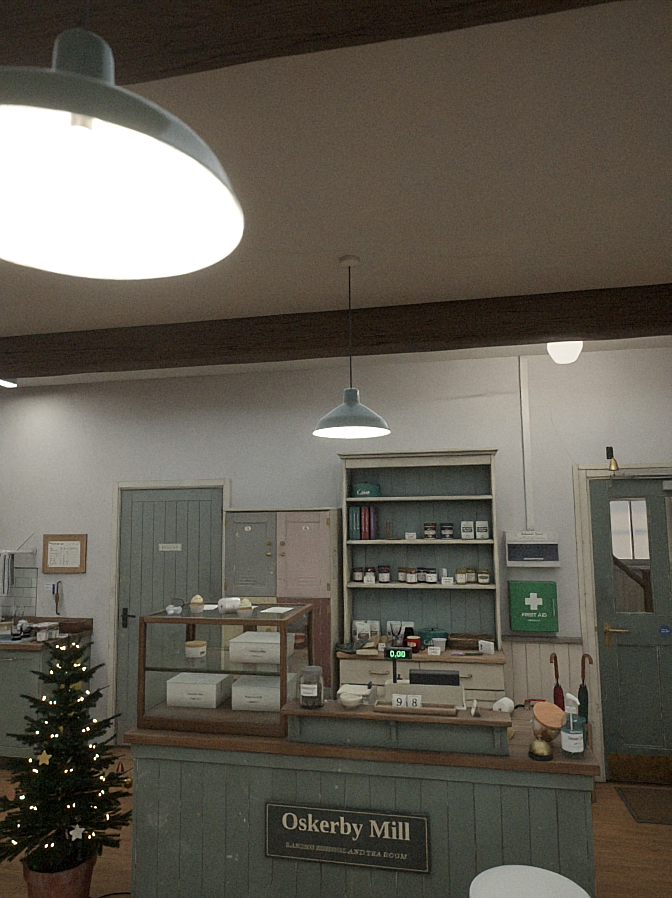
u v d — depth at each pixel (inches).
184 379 198.37
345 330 135.67
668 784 159.00
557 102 68.92
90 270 37.37
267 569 164.16
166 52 49.24
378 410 184.24
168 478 195.89
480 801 86.39
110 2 45.57
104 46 30.33
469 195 88.61
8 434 209.70
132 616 190.91
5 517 206.55
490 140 75.74
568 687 163.97
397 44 60.25
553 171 82.68
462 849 86.22
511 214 94.30
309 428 188.05
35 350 151.42
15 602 201.99
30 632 186.00
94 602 196.64
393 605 173.82
